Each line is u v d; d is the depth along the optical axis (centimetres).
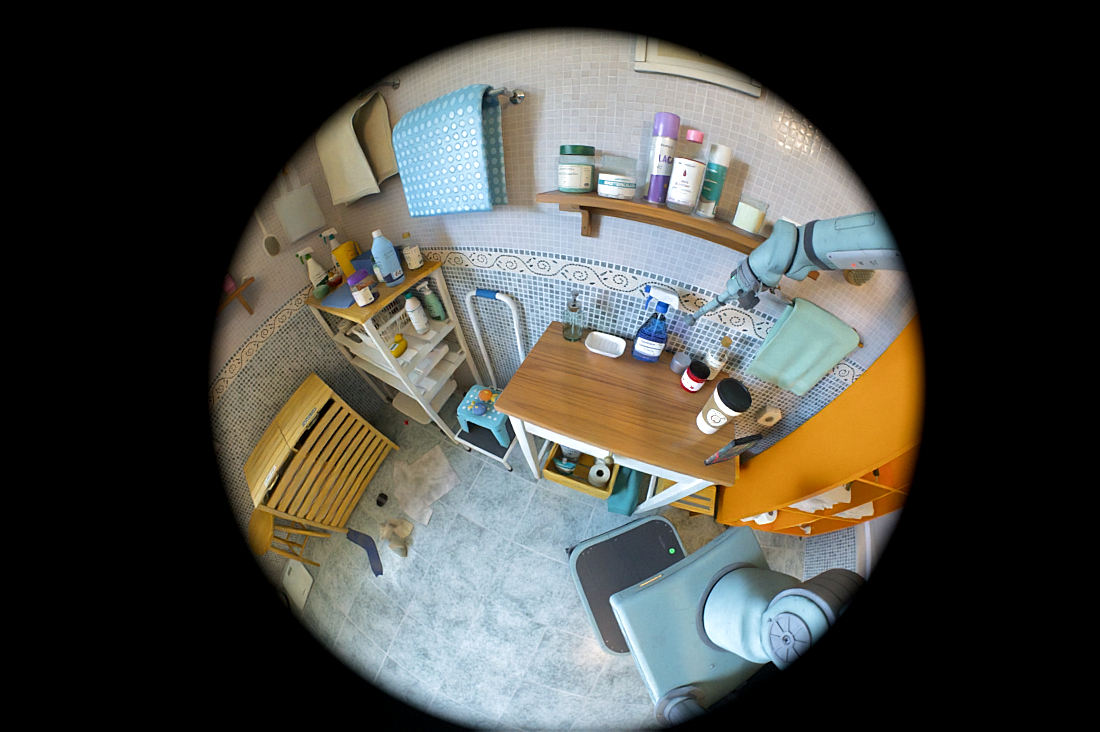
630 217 46.4
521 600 81.4
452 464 124.2
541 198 39.2
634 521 91.9
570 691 50.2
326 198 57.7
